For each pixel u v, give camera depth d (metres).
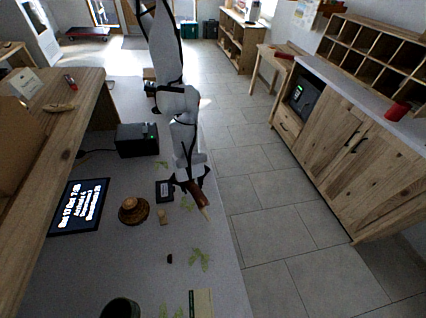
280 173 1.929
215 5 4.632
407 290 1.289
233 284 0.613
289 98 2.119
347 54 1.493
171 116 1.221
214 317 0.553
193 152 0.545
